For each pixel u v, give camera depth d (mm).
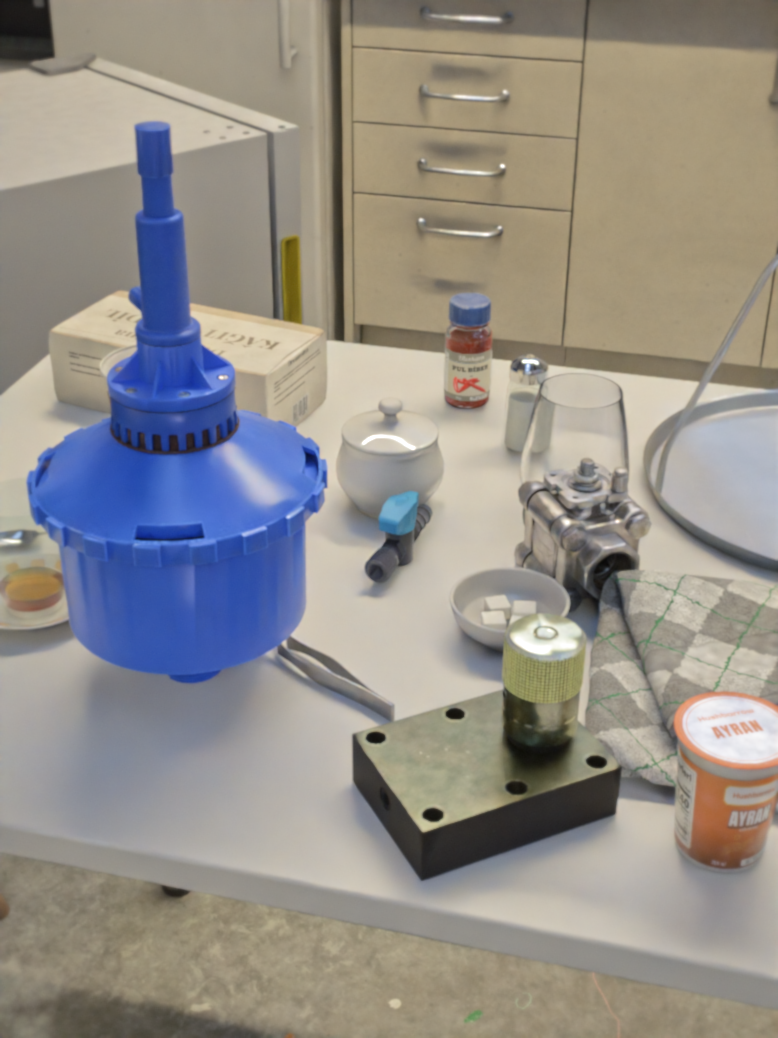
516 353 3089
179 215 831
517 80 2742
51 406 1349
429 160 2862
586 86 2715
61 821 860
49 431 1304
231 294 1838
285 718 947
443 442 1292
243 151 1764
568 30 2674
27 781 891
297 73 2772
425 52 2763
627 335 2936
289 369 1276
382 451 1128
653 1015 1679
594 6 2642
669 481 1228
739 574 1105
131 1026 1659
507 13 2683
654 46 2649
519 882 820
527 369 1232
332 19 2816
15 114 1840
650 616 984
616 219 2824
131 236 1705
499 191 2857
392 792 831
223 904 1824
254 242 1830
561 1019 1672
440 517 1176
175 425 860
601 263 2875
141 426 863
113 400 873
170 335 853
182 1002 1689
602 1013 1680
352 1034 1651
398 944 1769
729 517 1176
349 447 1144
